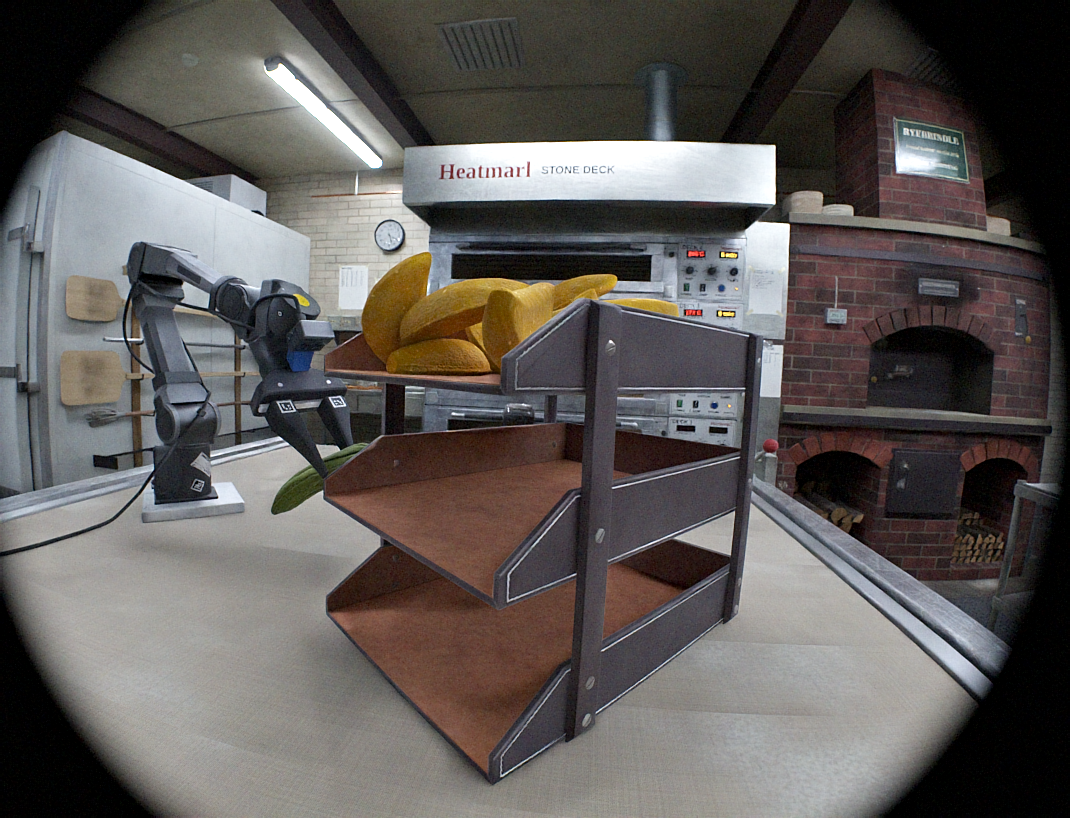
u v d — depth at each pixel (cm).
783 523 77.0
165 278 76.1
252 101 313.1
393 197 444.4
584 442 28.4
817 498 281.1
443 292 36.3
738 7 209.6
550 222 267.0
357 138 368.0
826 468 314.1
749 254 254.5
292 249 431.6
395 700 33.5
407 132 328.9
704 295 256.7
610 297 265.2
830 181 386.7
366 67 272.6
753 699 34.2
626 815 24.2
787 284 252.7
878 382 272.7
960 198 234.9
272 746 27.7
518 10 226.5
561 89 299.2
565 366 26.9
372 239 450.3
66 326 226.7
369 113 337.5
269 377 57.0
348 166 437.1
